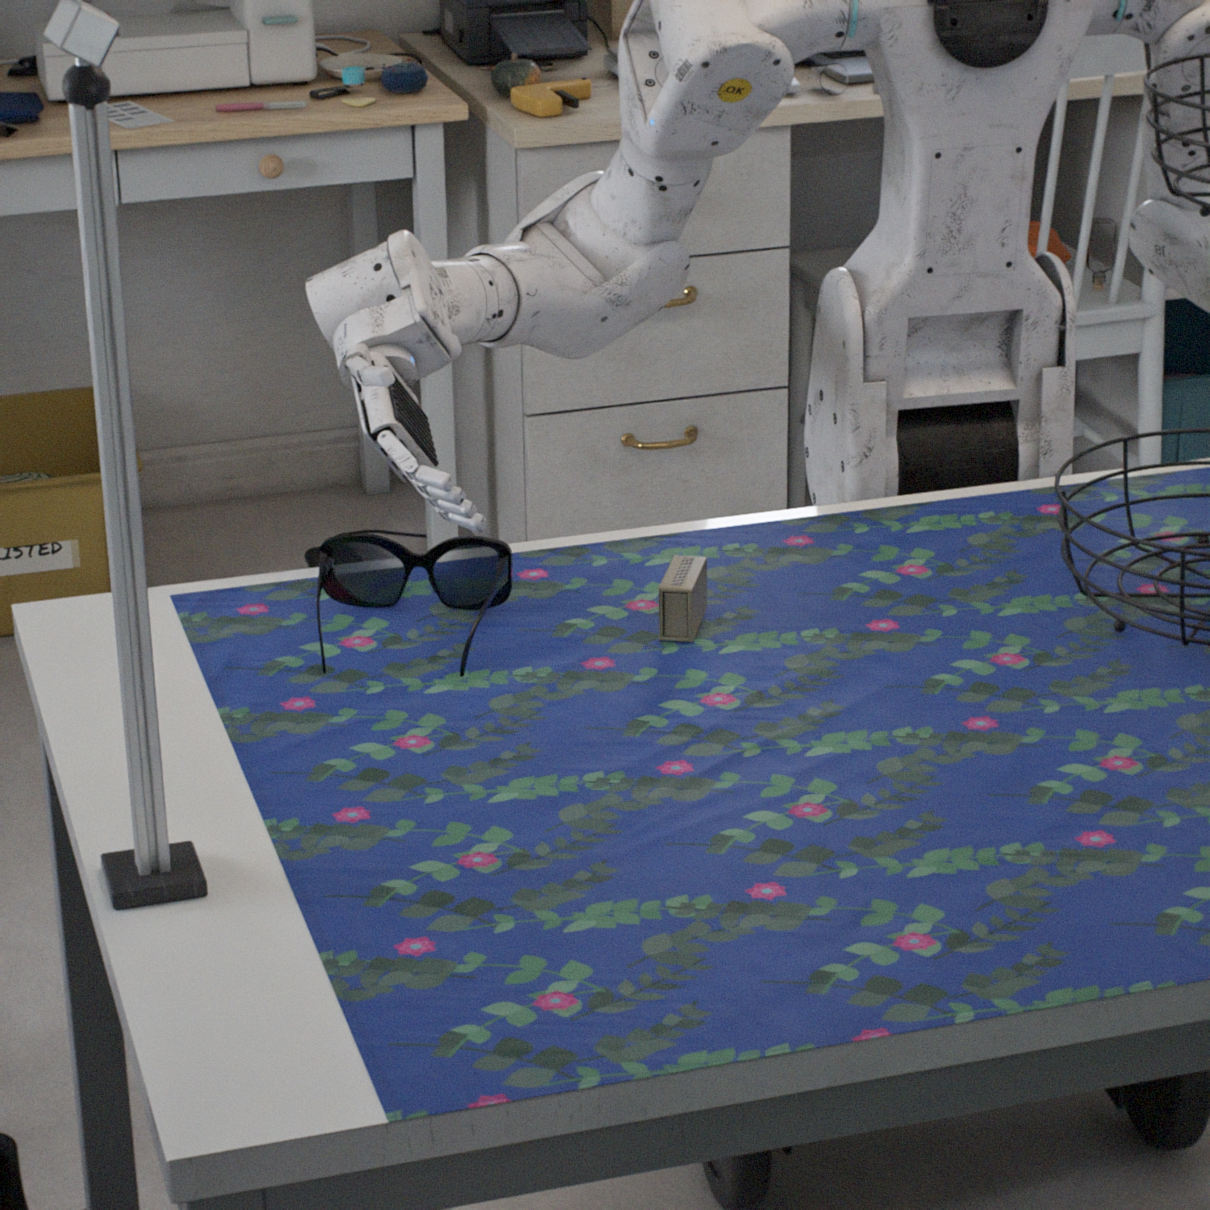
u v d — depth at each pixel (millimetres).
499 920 1785
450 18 4348
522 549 2364
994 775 1962
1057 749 1998
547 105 3952
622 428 4135
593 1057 1636
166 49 4040
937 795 1935
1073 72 3850
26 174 3899
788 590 2271
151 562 4454
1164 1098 2855
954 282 2569
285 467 4717
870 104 4042
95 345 1687
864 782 1955
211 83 4073
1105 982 1704
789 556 2338
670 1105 1629
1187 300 4915
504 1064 1630
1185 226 2704
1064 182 4554
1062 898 1800
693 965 1730
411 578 2307
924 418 2644
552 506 4148
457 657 2160
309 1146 1570
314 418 4717
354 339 2332
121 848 1884
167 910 1805
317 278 2385
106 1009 2369
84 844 1890
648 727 2041
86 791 1962
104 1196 2434
